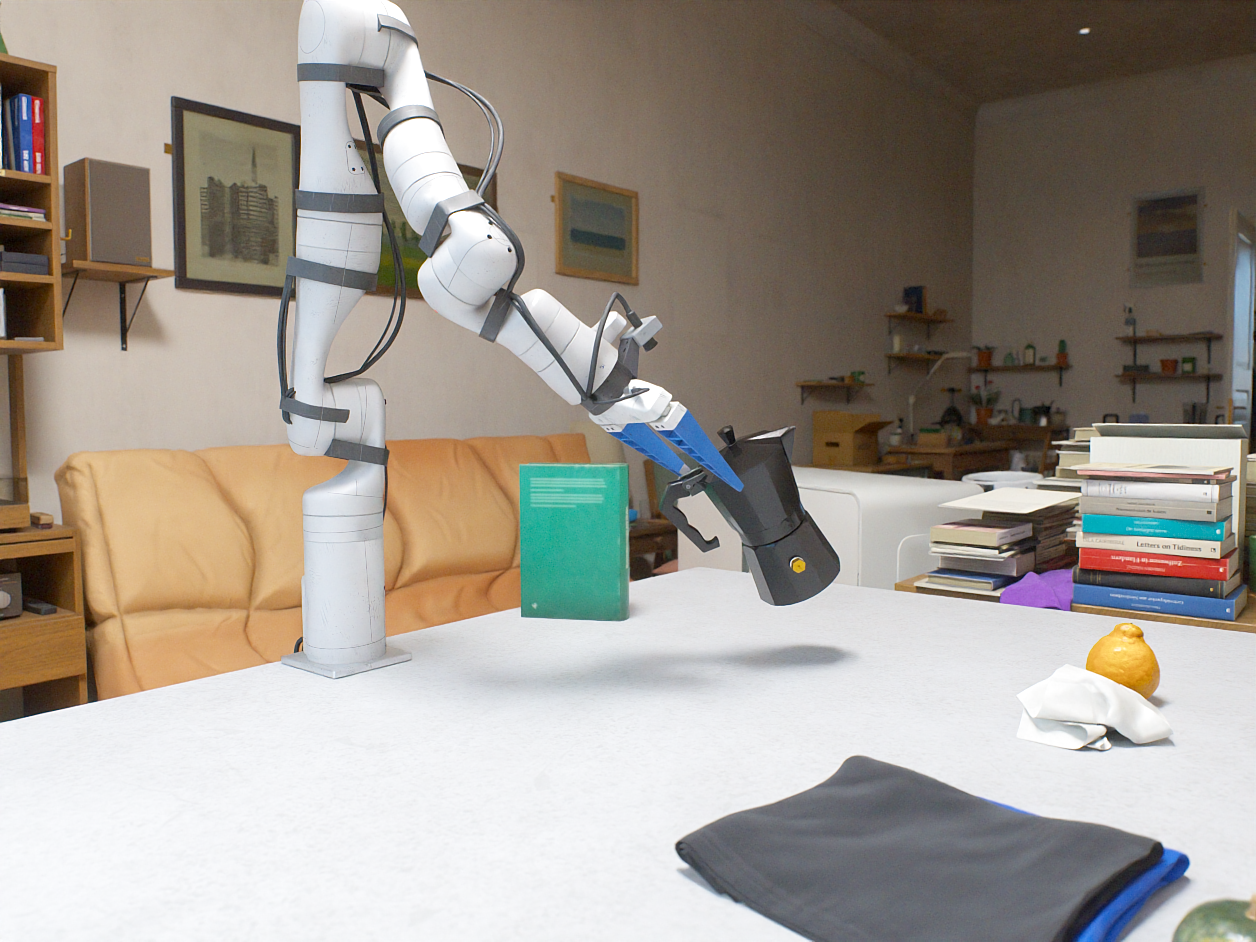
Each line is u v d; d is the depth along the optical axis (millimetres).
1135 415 7343
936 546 1762
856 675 1101
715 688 1054
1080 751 852
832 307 6208
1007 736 893
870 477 2496
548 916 581
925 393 7396
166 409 2960
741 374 5419
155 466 2537
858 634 1298
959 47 6599
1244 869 629
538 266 4171
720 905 593
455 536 3160
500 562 3306
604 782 791
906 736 896
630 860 654
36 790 769
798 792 768
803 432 5976
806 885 599
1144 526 1527
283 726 930
